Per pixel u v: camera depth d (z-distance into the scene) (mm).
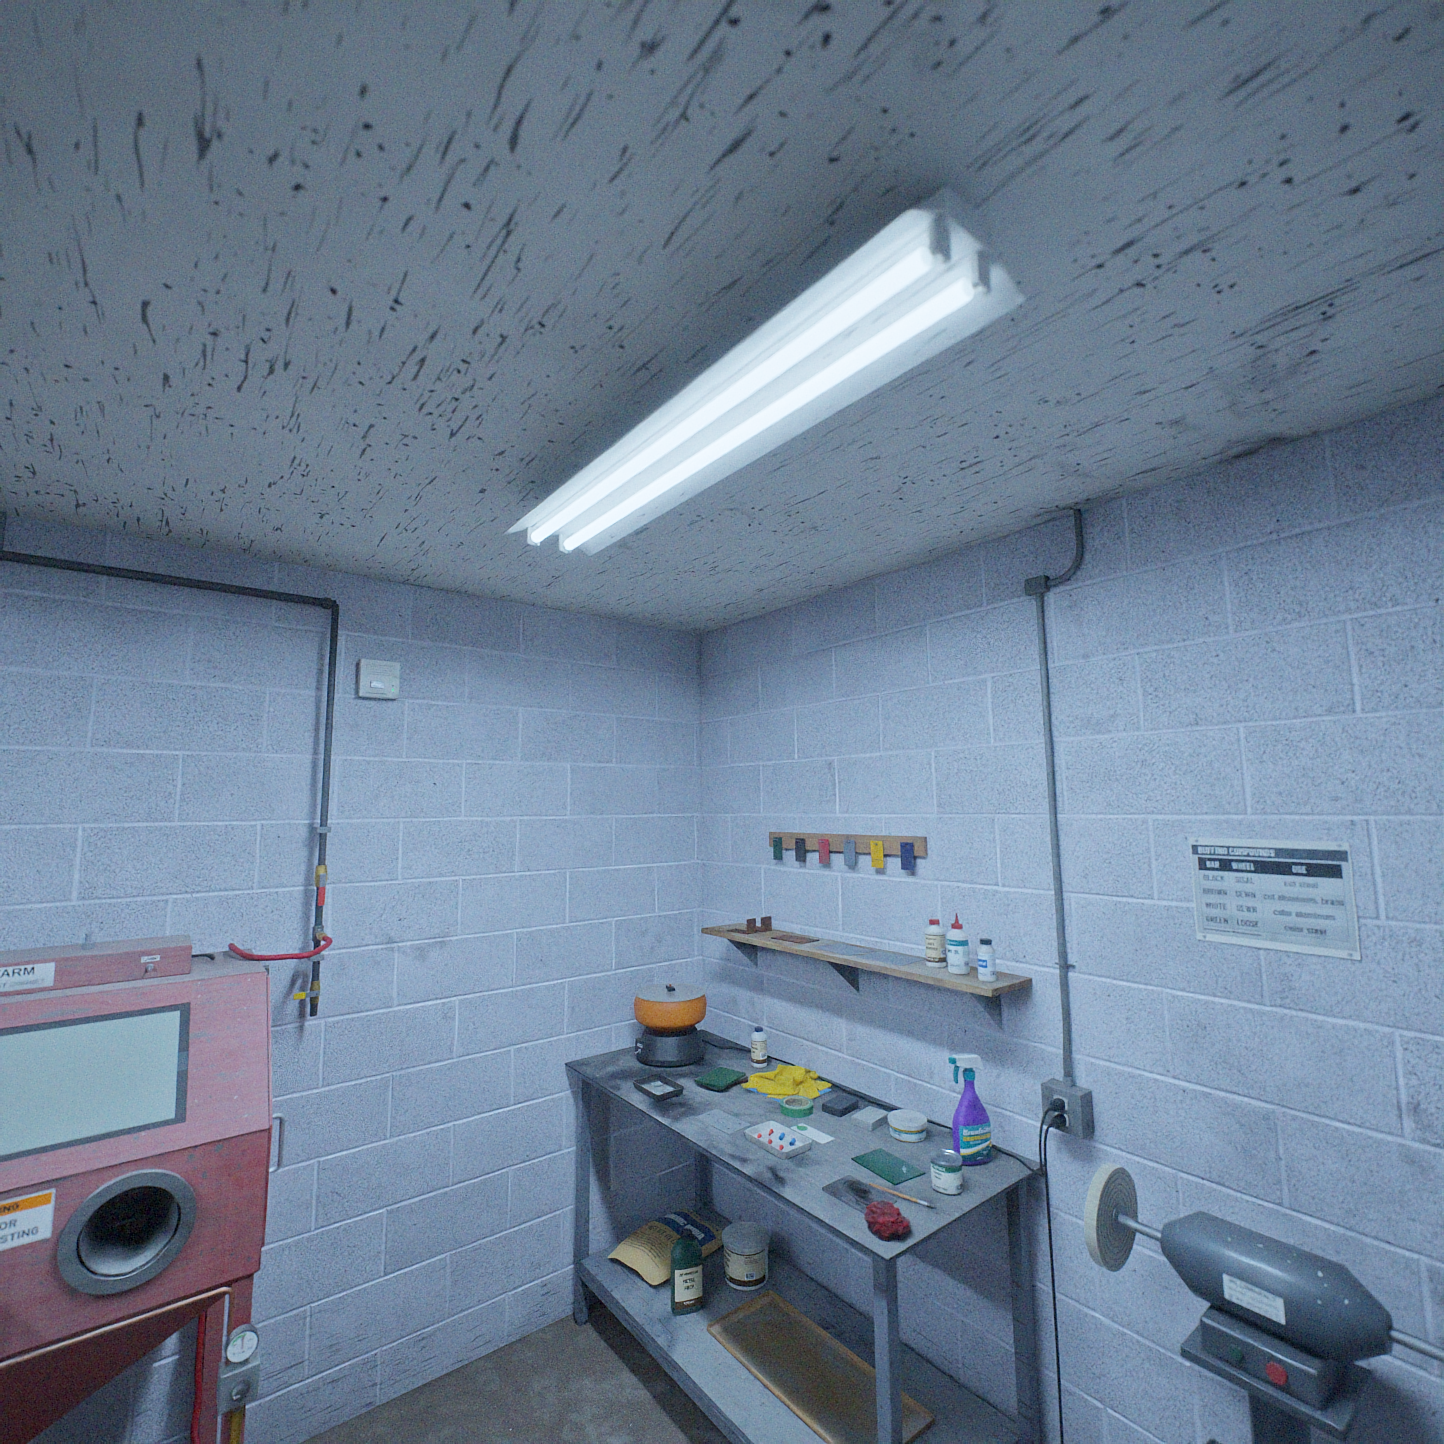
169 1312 1485
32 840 1866
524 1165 2558
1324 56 761
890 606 2425
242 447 1560
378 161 875
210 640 2144
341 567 2337
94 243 996
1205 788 1664
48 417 1434
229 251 1013
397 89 787
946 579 2257
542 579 2479
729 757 3060
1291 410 1451
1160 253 1033
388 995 2344
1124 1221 1530
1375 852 1428
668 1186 2903
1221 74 779
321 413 1429
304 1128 2167
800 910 2666
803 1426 1868
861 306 976
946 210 879
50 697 1914
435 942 2449
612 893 2878
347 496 1809
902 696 2362
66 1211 1387
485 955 2547
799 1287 2408
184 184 904
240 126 828
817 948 2375
